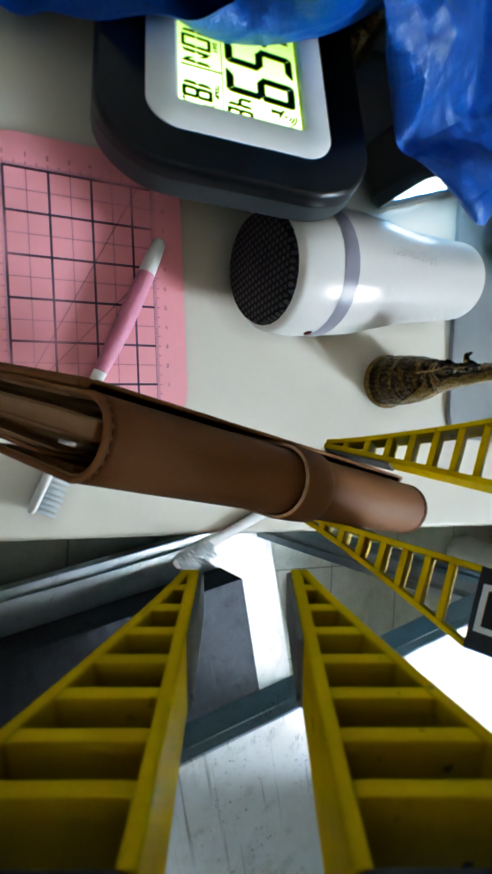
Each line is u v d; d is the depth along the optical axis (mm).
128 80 291
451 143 392
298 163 311
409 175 406
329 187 313
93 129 296
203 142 293
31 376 171
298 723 501
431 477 246
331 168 318
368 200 460
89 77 351
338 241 336
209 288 393
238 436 183
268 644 1229
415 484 491
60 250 341
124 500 366
